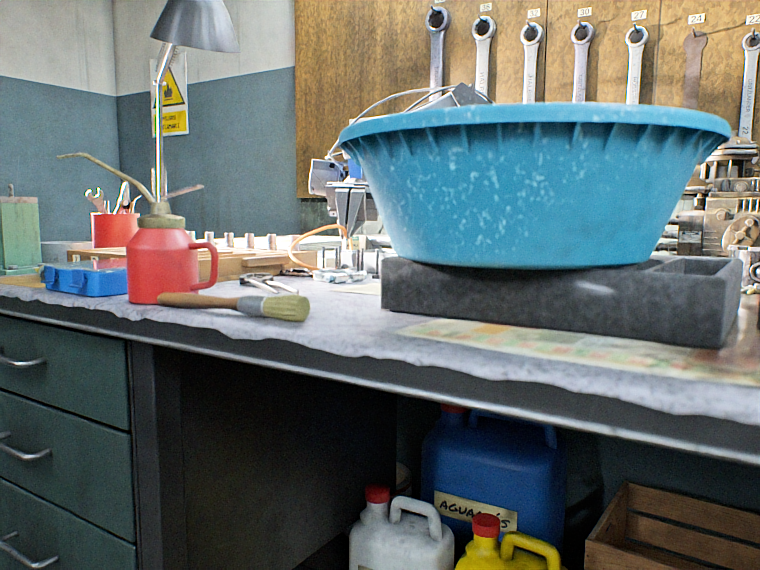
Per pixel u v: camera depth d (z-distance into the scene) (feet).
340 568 4.404
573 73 4.351
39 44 6.717
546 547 3.088
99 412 2.506
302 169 5.848
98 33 7.286
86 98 7.222
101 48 7.332
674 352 1.474
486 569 3.187
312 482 3.417
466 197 1.599
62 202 7.073
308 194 5.839
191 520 2.684
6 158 6.518
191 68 6.729
